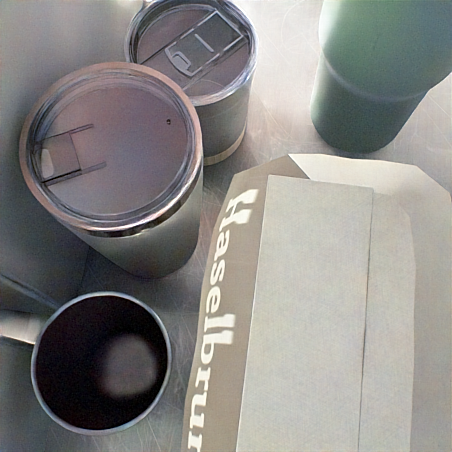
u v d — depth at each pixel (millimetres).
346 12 313
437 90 477
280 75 484
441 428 169
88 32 373
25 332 421
